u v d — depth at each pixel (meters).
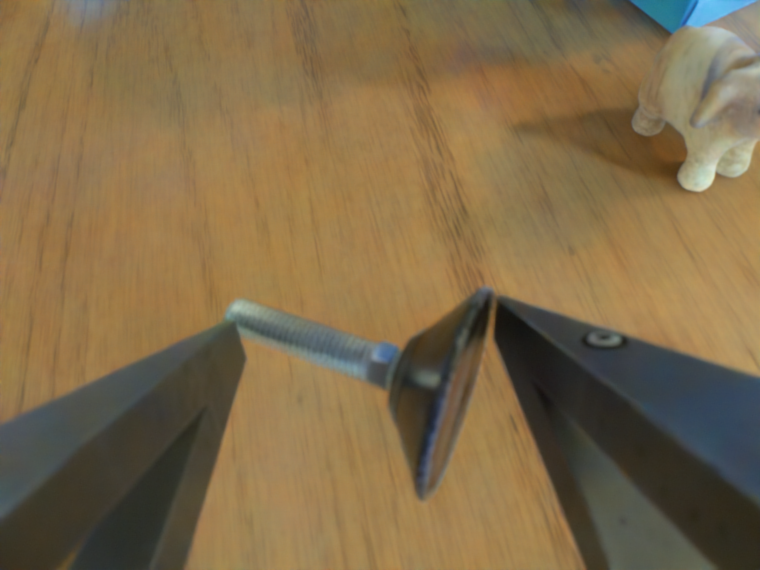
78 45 0.264
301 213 0.187
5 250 0.206
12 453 0.052
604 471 0.069
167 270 0.186
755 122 0.131
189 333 0.172
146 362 0.076
